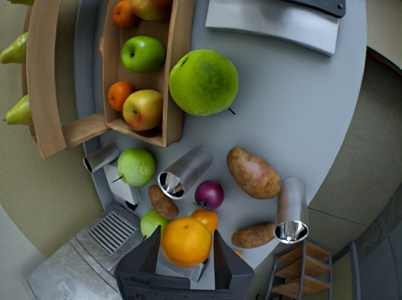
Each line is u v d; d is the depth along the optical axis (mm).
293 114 208
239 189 306
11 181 209
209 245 166
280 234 193
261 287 2076
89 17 250
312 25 126
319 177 224
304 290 988
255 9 148
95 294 268
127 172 310
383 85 519
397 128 546
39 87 139
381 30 236
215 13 172
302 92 188
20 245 217
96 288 286
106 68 260
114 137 420
